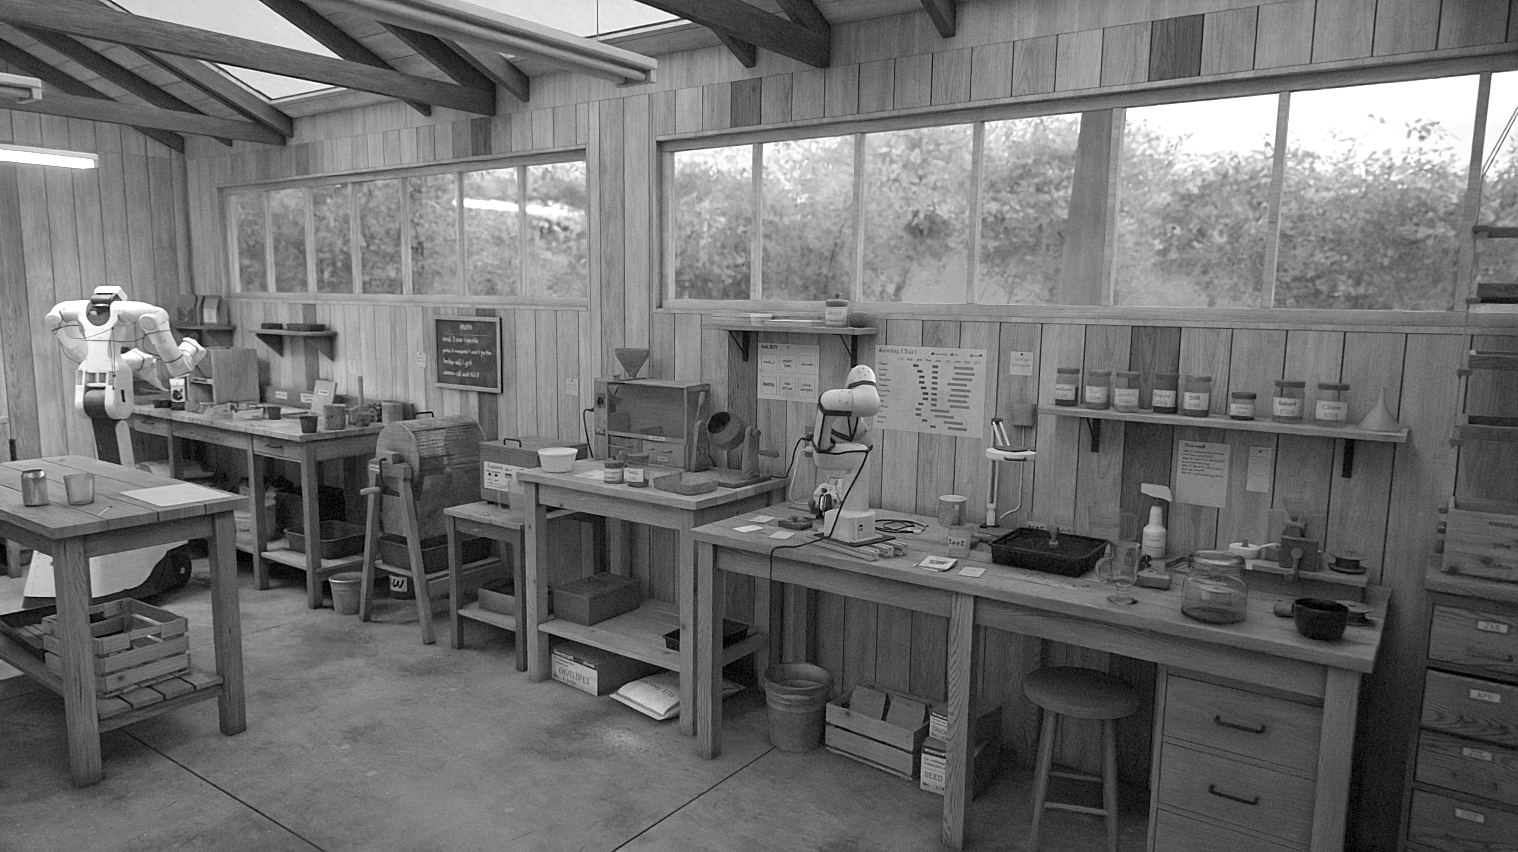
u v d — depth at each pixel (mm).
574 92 4250
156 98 5571
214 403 5682
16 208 5600
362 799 3002
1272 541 2665
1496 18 2422
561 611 3951
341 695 3771
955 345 3344
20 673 3946
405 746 3355
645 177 4067
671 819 2910
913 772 3154
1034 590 2586
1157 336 2961
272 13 4501
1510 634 2178
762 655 3844
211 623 4564
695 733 3469
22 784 3067
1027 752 3240
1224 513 2904
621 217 4168
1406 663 2675
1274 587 2586
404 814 2919
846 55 3470
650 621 3943
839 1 3355
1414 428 2609
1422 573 2632
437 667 4064
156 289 6239
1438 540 2390
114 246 6022
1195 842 2467
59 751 3288
